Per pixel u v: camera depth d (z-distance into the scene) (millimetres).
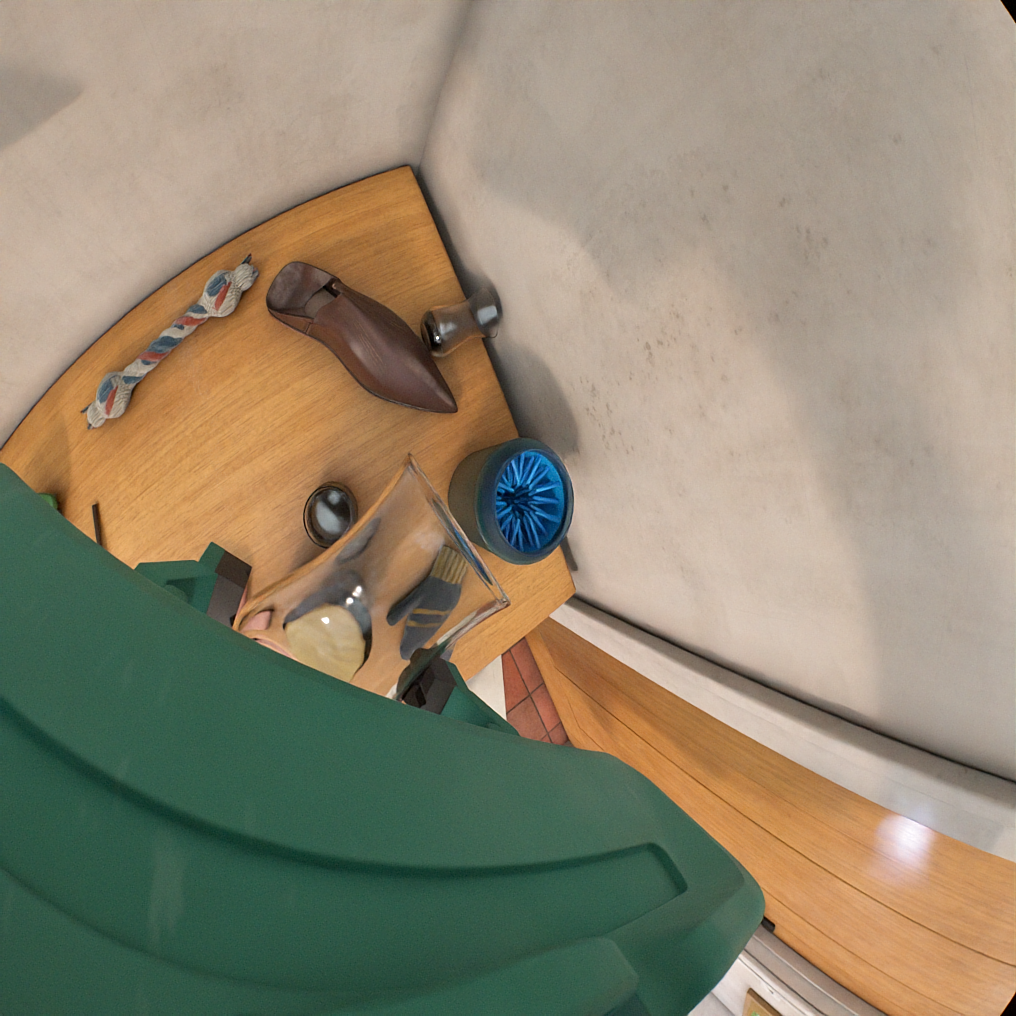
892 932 181
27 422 239
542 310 385
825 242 130
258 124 237
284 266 372
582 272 309
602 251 278
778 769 395
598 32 165
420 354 417
